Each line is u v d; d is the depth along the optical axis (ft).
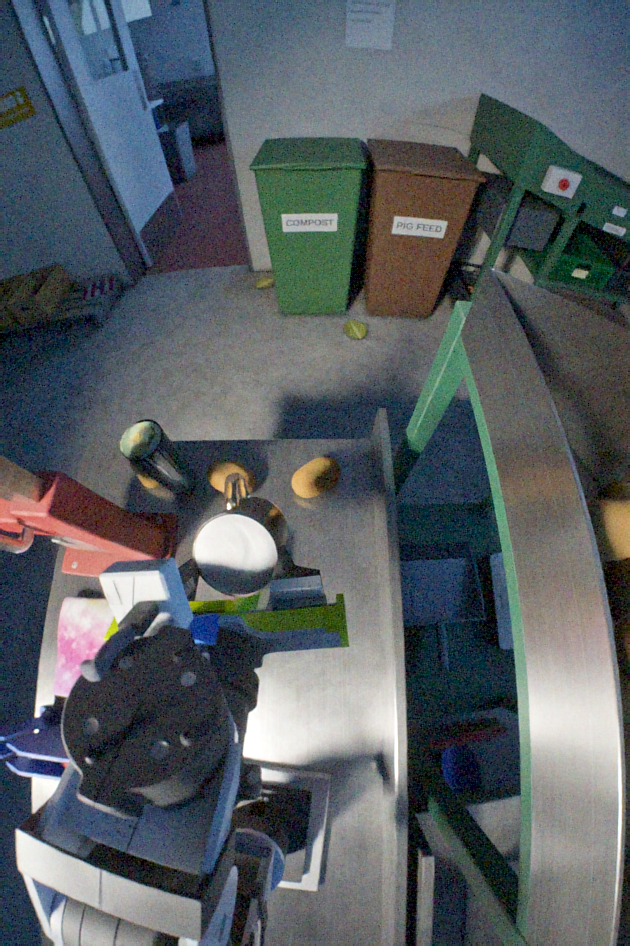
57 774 0.870
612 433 1.002
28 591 3.842
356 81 3.446
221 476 1.664
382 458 1.543
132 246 6.341
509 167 3.207
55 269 5.686
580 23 2.122
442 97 3.567
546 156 2.781
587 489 1.115
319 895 0.937
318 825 1.073
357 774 1.216
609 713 0.354
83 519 1.000
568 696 0.452
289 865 0.951
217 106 11.557
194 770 0.270
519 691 0.606
